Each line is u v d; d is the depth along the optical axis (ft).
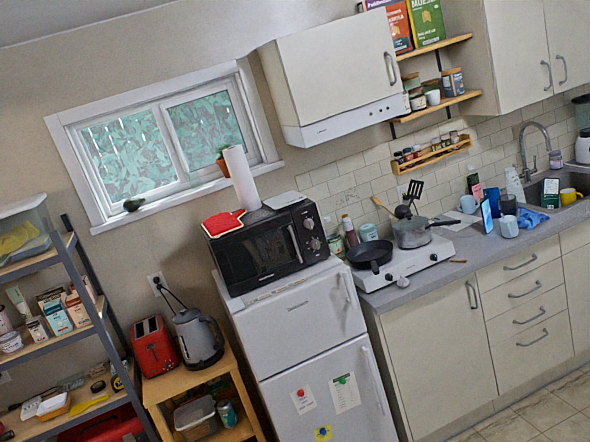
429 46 7.460
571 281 7.775
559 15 7.613
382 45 6.810
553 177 9.122
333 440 6.935
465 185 8.997
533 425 7.737
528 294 7.547
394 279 7.012
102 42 6.652
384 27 6.762
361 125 7.046
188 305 7.857
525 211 7.649
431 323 7.079
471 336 7.372
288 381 6.487
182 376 6.679
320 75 6.626
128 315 7.587
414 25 7.704
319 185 8.088
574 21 7.725
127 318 7.592
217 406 7.136
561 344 8.018
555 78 7.851
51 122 6.633
